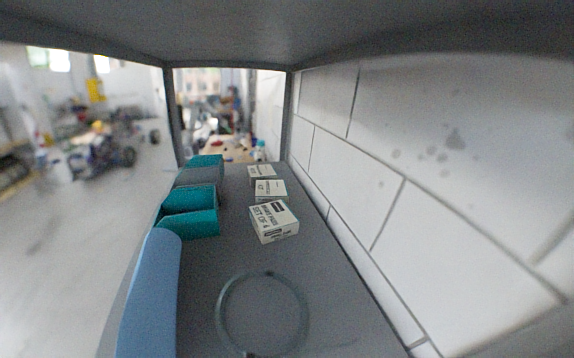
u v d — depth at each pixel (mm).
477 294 153
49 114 4082
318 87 525
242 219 516
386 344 252
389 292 305
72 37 139
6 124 1577
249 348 238
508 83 109
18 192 1714
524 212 112
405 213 270
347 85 383
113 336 194
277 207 504
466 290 167
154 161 3379
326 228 521
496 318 126
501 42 92
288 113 813
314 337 264
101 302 974
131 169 2971
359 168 382
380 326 282
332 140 483
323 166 551
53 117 4278
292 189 697
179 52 415
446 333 184
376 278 343
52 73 3838
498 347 110
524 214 112
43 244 1170
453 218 191
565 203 78
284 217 469
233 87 10350
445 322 189
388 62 258
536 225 101
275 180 642
